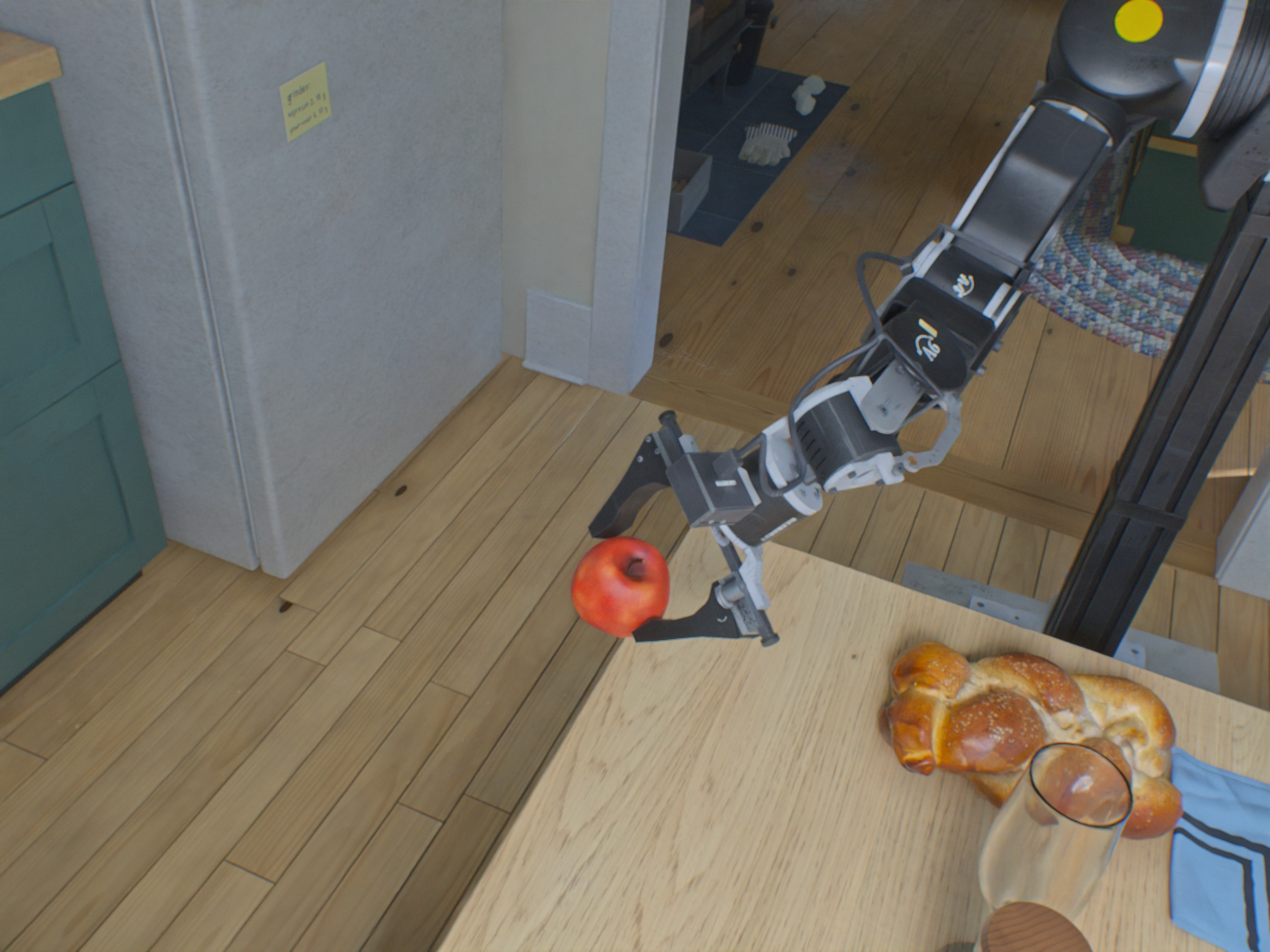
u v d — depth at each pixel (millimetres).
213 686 1808
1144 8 837
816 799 843
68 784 1660
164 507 1945
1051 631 1211
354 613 1946
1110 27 841
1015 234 879
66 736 1720
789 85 3958
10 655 1644
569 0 2054
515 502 2203
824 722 898
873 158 3552
